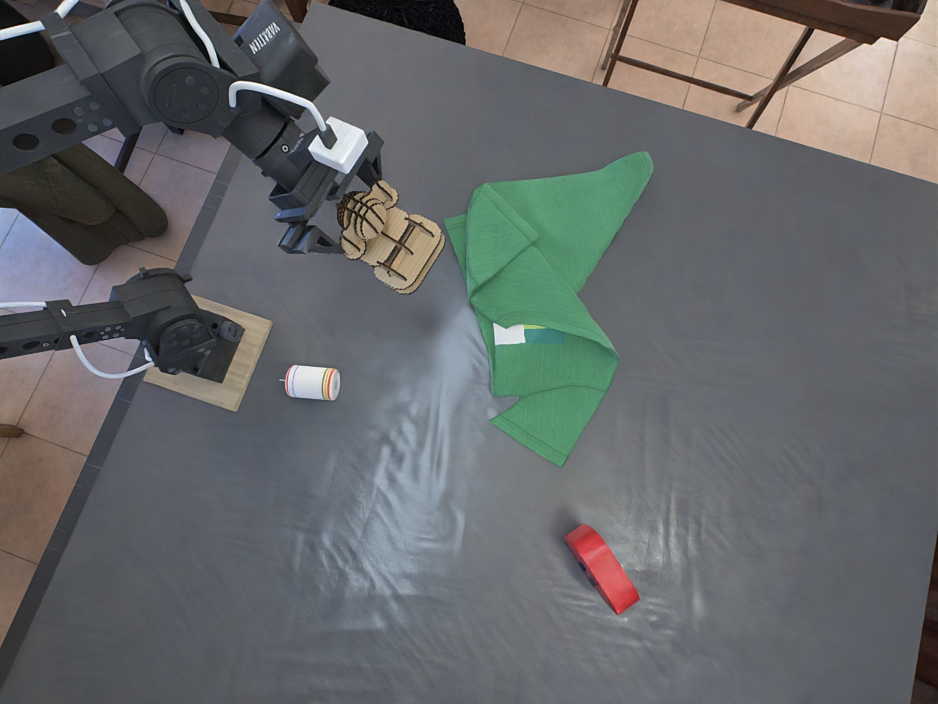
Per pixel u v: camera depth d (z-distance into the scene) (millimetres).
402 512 750
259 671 711
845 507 755
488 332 788
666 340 798
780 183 847
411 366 789
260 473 759
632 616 726
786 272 819
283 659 714
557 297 785
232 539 742
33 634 718
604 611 727
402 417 775
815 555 743
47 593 728
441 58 885
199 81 370
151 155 1763
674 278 817
